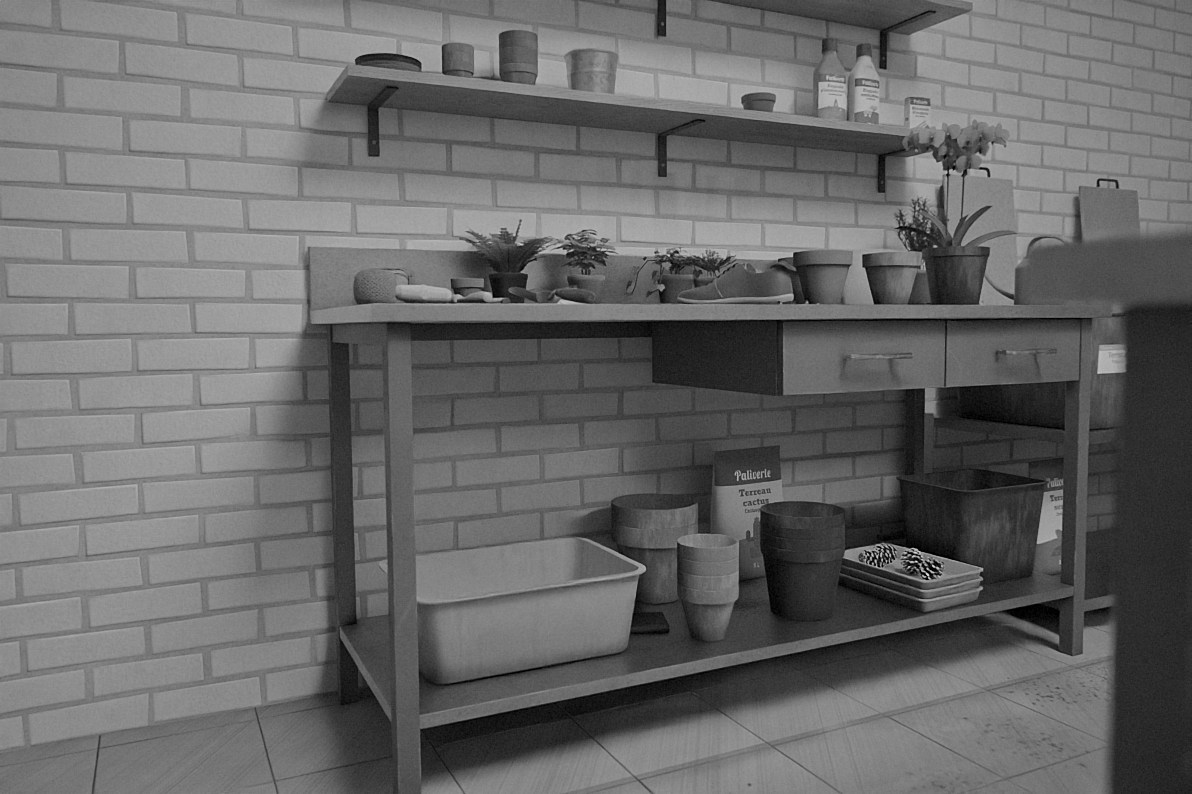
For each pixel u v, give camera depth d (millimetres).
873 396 2760
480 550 2023
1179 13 3285
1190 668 409
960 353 2061
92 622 1877
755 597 2212
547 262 2246
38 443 1818
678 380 2217
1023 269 2294
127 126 1855
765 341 1895
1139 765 432
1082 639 2306
